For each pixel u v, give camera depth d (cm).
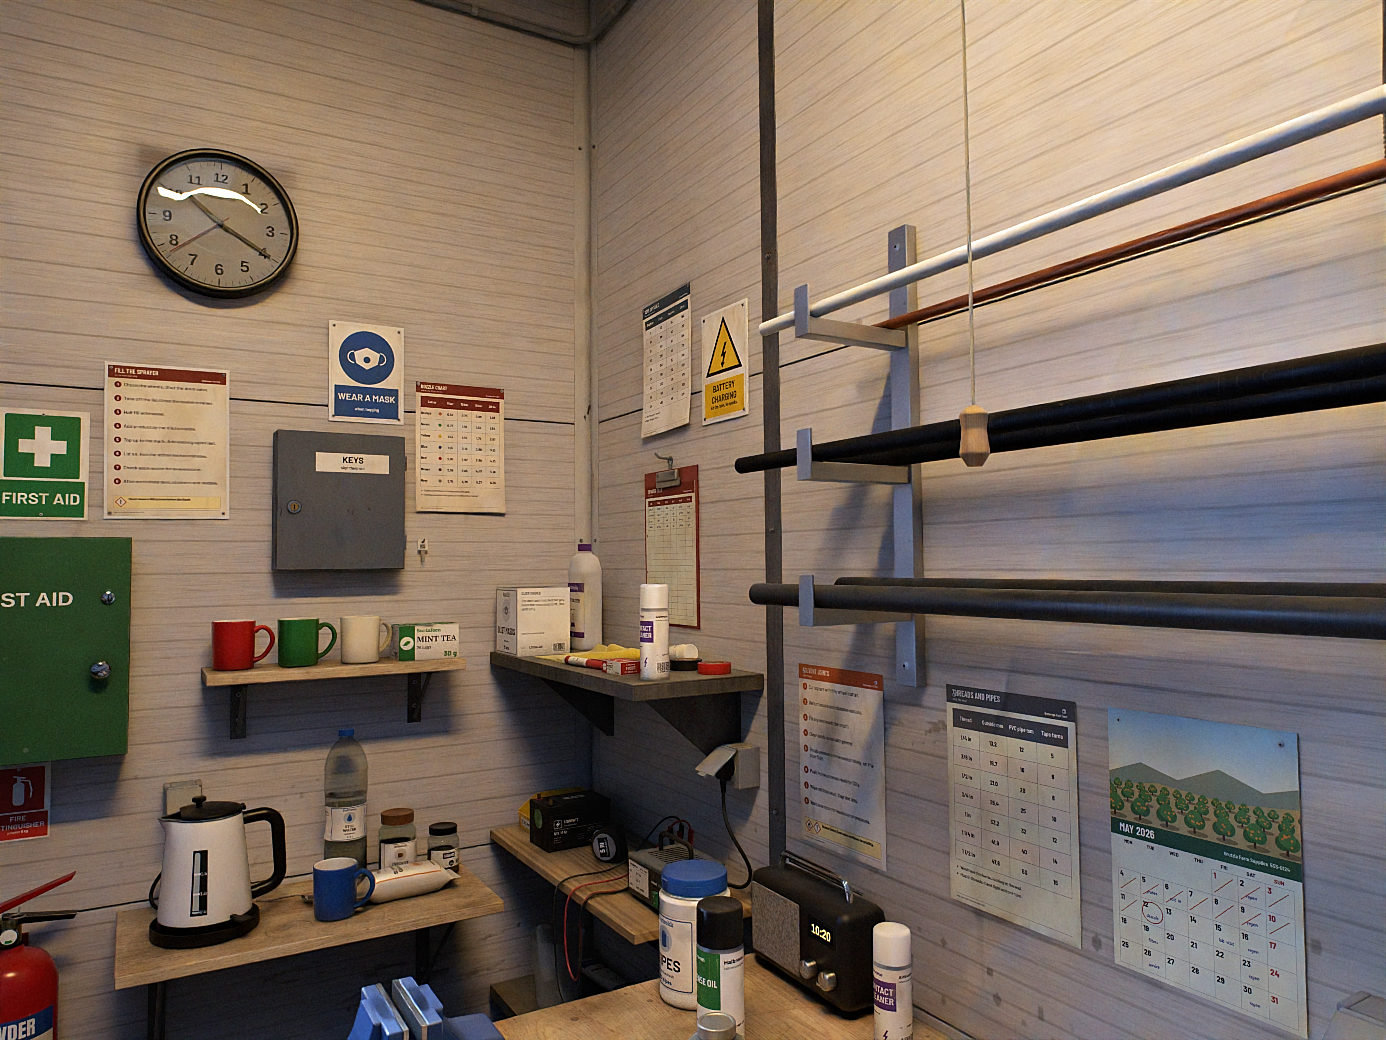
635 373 216.2
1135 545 108.0
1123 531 109.3
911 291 138.0
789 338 165.7
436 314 217.7
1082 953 112.9
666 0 206.6
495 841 213.0
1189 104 103.2
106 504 182.0
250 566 194.9
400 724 209.0
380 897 182.3
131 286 186.2
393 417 211.1
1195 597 82.3
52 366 178.8
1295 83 93.7
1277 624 75.8
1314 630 73.7
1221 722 98.9
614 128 228.0
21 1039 157.8
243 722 192.5
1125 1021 107.9
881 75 146.3
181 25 193.0
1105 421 104.5
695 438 192.7
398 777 208.3
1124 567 109.1
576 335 235.6
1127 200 88.4
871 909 137.3
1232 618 78.9
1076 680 114.4
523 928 221.3
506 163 228.3
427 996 116.5
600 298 233.1
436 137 219.6
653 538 206.2
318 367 203.7
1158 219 106.2
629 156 220.8
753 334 175.4
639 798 210.8
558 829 199.9
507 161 228.5
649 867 166.0
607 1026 133.9
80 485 180.0
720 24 187.2
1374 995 86.1
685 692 161.7
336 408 204.9
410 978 121.6
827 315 156.8
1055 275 111.8
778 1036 130.6
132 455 184.6
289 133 202.9
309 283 203.6
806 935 141.5
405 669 194.5
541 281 231.6
